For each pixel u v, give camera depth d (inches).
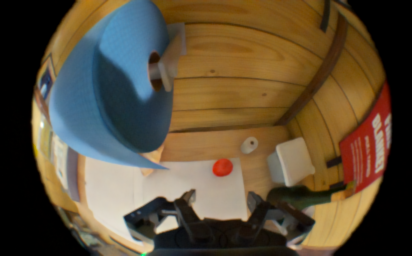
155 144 3.46
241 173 12.50
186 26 5.20
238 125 17.81
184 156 13.41
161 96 4.31
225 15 4.70
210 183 11.75
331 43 3.96
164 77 3.25
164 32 3.77
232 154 13.89
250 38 6.18
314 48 5.62
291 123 15.55
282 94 11.77
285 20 4.30
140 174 11.38
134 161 3.32
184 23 4.98
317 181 8.43
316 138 10.10
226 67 8.46
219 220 2.40
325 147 8.32
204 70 8.56
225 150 14.14
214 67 8.39
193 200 4.45
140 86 2.52
